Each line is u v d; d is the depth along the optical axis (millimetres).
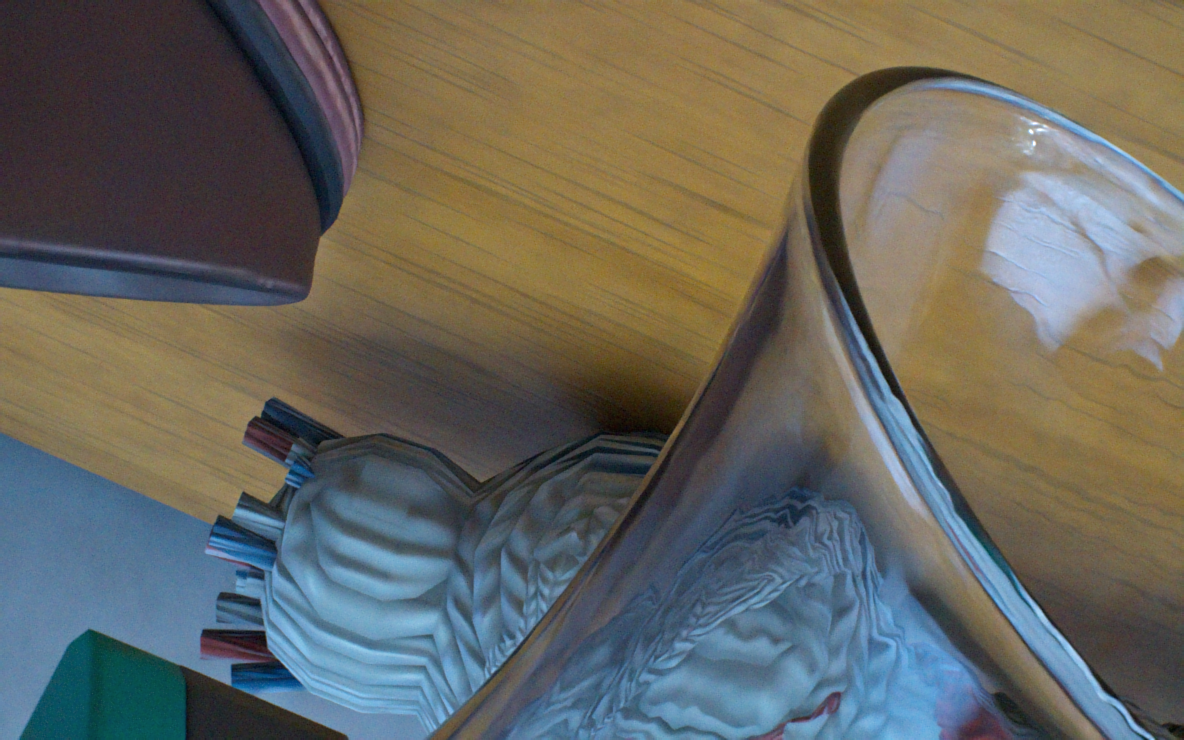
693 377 300
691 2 248
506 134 274
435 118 276
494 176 281
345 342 320
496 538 296
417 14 263
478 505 301
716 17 248
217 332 329
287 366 330
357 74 275
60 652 373
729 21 248
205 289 289
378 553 297
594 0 252
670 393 305
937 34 240
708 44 252
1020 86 242
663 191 273
